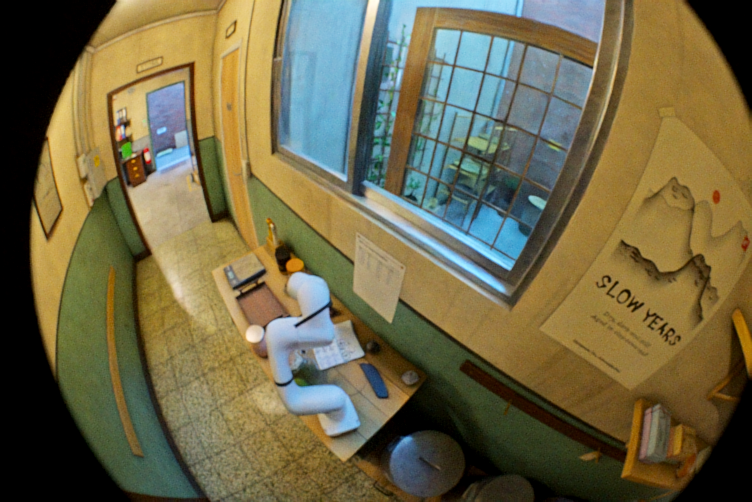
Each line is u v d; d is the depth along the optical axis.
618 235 0.288
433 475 0.675
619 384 0.341
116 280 0.953
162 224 2.206
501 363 0.585
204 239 2.223
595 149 0.282
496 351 0.580
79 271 0.384
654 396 0.257
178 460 0.510
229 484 0.615
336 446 0.581
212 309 1.615
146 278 1.527
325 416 0.603
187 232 2.232
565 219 0.368
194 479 0.491
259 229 1.626
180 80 2.758
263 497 0.646
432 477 0.666
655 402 0.253
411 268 0.666
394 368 0.869
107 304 0.673
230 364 1.319
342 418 0.605
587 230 0.329
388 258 0.711
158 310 1.357
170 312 1.408
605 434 0.385
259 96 0.886
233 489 0.598
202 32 1.058
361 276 0.856
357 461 1.042
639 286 0.277
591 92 0.265
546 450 0.592
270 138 0.950
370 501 0.822
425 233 0.654
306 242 1.070
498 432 0.738
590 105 0.279
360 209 0.734
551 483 0.656
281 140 0.953
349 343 0.911
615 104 0.221
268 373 0.728
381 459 0.981
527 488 0.579
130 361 0.710
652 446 0.140
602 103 0.260
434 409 0.985
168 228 2.185
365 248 0.767
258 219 1.544
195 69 1.296
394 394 0.781
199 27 0.984
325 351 0.854
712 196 0.119
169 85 2.577
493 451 0.841
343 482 0.903
